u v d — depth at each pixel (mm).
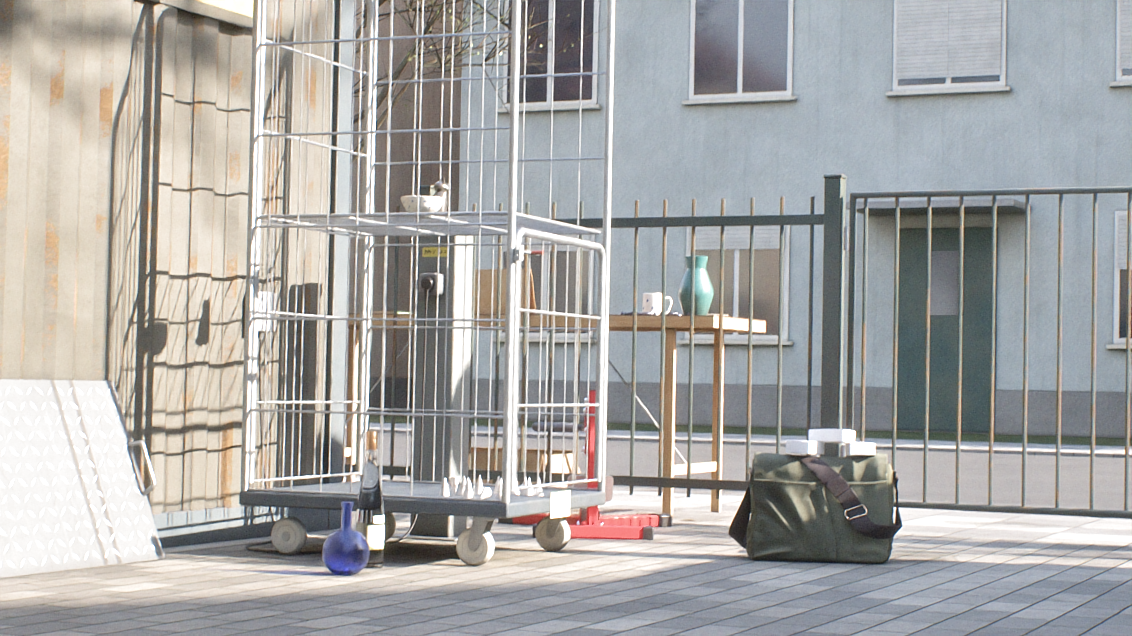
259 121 5417
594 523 6221
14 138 4939
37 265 5047
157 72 5478
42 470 4898
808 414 6804
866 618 4182
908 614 4272
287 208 6075
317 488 5549
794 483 5501
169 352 5559
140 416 5432
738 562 5449
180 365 5607
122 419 5265
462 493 5391
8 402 4882
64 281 5117
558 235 5383
